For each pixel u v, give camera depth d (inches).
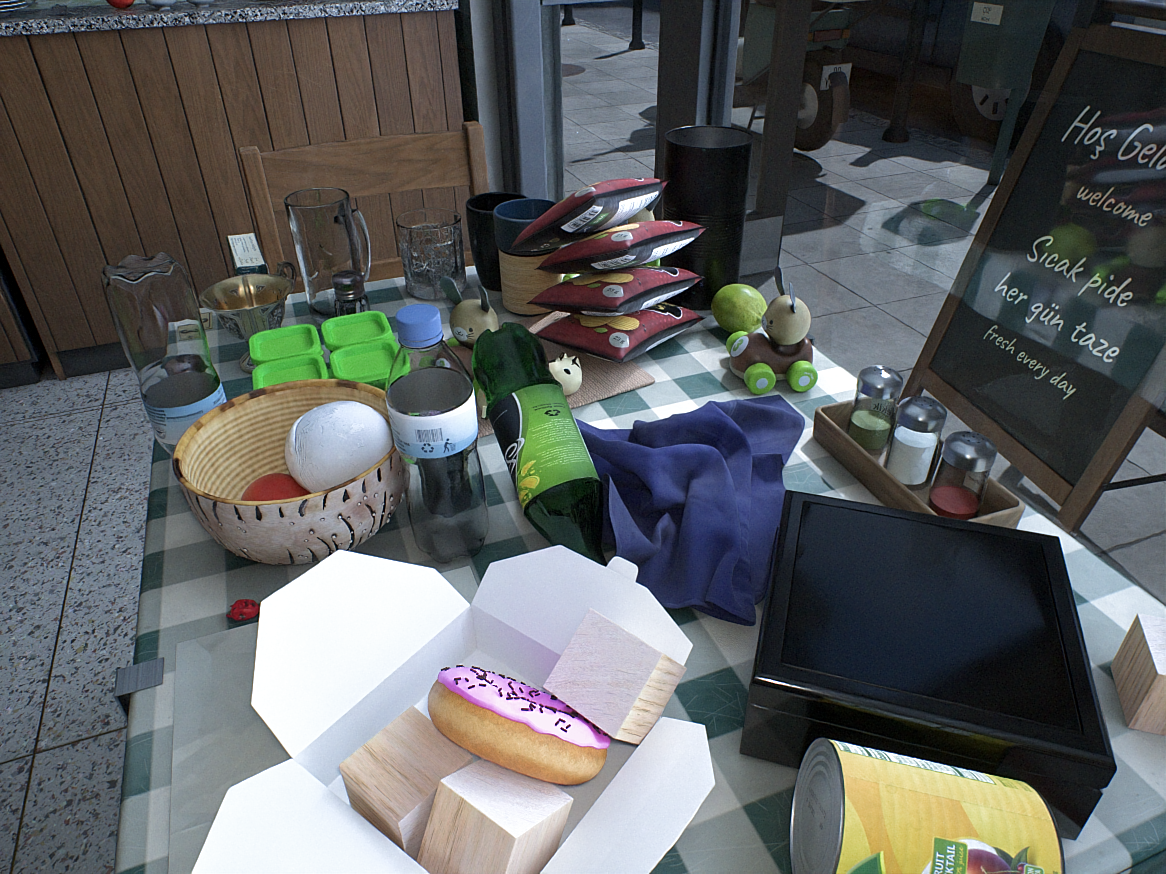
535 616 20.50
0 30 75.51
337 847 15.57
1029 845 14.43
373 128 92.41
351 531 23.25
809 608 19.31
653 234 33.06
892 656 18.07
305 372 29.10
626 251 31.17
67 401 91.06
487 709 16.18
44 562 69.02
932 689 17.32
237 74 84.87
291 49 85.47
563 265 33.16
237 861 14.78
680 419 27.91
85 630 62.54
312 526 22.37
